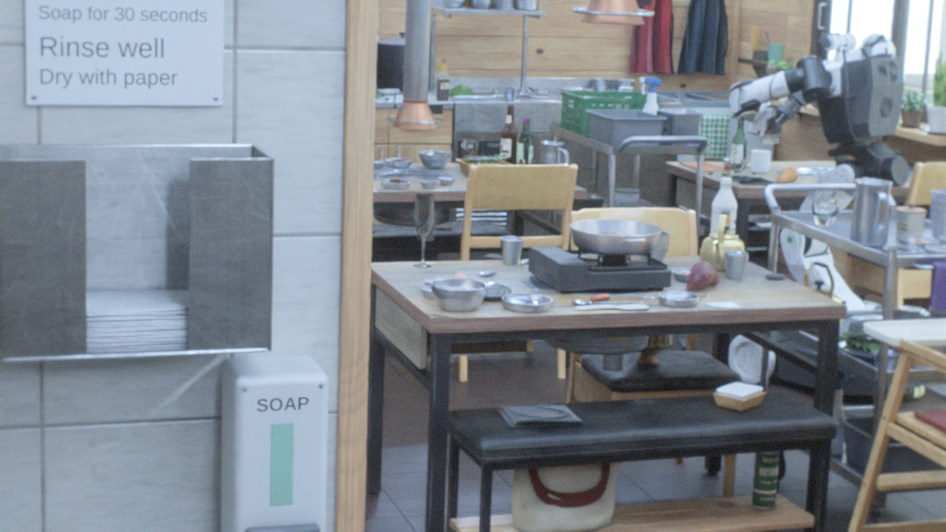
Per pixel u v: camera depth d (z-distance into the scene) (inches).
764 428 185.23
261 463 71.63
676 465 226.60
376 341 205.92
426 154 284.61
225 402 73.17
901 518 209.37
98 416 73.12
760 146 365.05
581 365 215.01
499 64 369.83
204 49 71.19
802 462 229.94
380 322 199.98
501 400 254.07
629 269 194.16
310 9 72.37
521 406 185.74
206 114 71.95
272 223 69.17
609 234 199.41
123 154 70.96
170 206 71.95
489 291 189.66
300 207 73.91
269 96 72.58
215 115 72.07
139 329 68.82
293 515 72.49
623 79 377.86
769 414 188.60
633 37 373.26
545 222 282.63
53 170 66.24
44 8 69.02
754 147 364.68
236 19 71.55
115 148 70.82
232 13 71.45
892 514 210.69
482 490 176.69
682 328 187.48
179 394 73.96
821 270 267.89
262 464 71.65
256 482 71.73
